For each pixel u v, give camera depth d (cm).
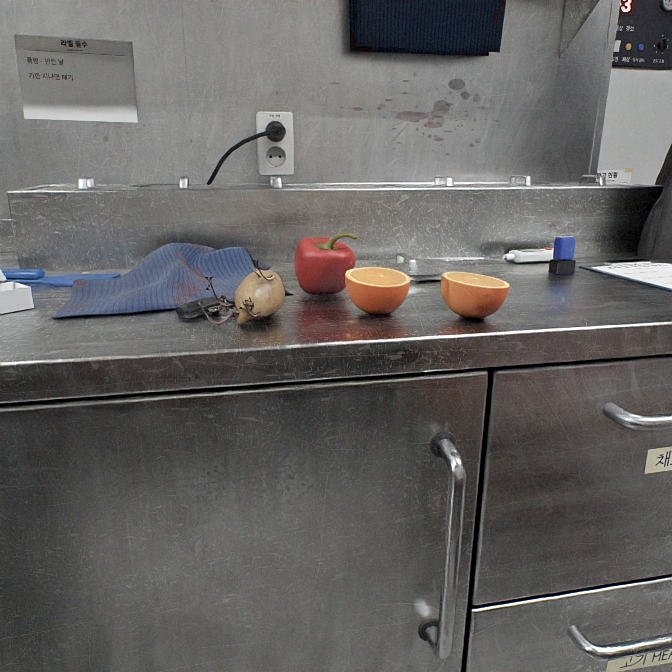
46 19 101.9
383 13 106.2
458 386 61.9
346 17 111.8
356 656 70.5
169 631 63.8
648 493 72.3
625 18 191.7
